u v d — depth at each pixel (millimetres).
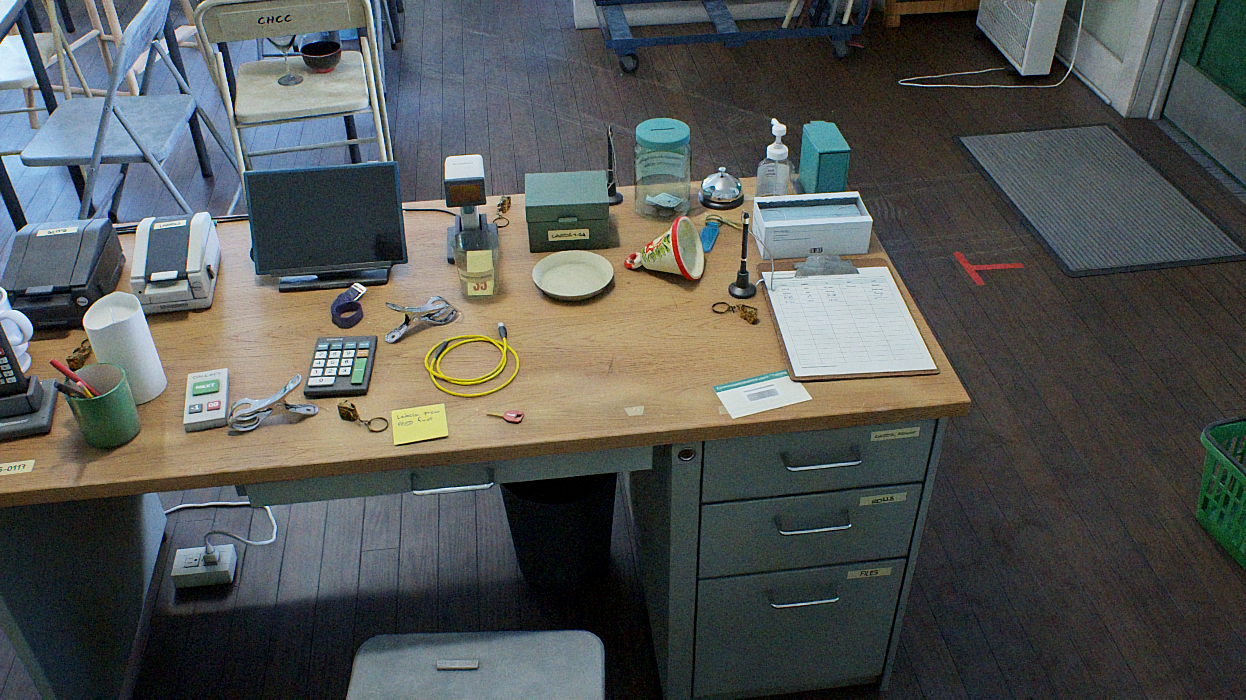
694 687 1993
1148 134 3886
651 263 1859
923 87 4206
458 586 2312
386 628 2228
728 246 1951
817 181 2015
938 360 1691
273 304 1826
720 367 1683
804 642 1952
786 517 1747
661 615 1971
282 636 2215
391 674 1631
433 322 1782
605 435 1566
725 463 1657
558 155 3804
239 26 2990
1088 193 3552
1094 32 4169
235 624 2239
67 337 1760
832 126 2053
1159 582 2300
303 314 1803
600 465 1626
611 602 2275
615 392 1639
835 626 1936
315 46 3357
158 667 2158
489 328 1767
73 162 2930
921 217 3458
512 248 1953
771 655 1963
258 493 1574
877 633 1964
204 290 1792
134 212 3532
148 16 2876
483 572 2341
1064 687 2102
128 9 4935
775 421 1590
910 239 3358
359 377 1643
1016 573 2324
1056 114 4016
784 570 1832
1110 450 2616
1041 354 2908
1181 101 3833
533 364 1694
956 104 4088
